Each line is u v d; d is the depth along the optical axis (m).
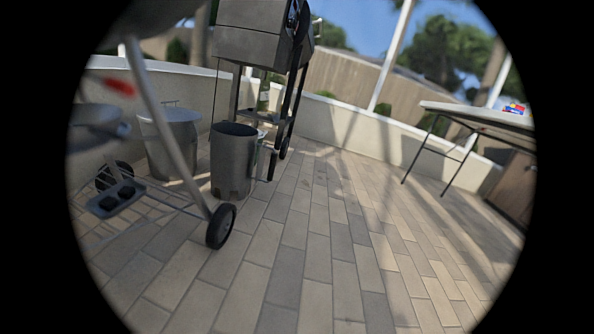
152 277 0.336
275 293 0.407
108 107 0.260
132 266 0.335
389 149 1.894
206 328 0.288
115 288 0.274
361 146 1.926
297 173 1.073
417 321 0.392
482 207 1.479
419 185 1.518
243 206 0.677
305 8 0.778
